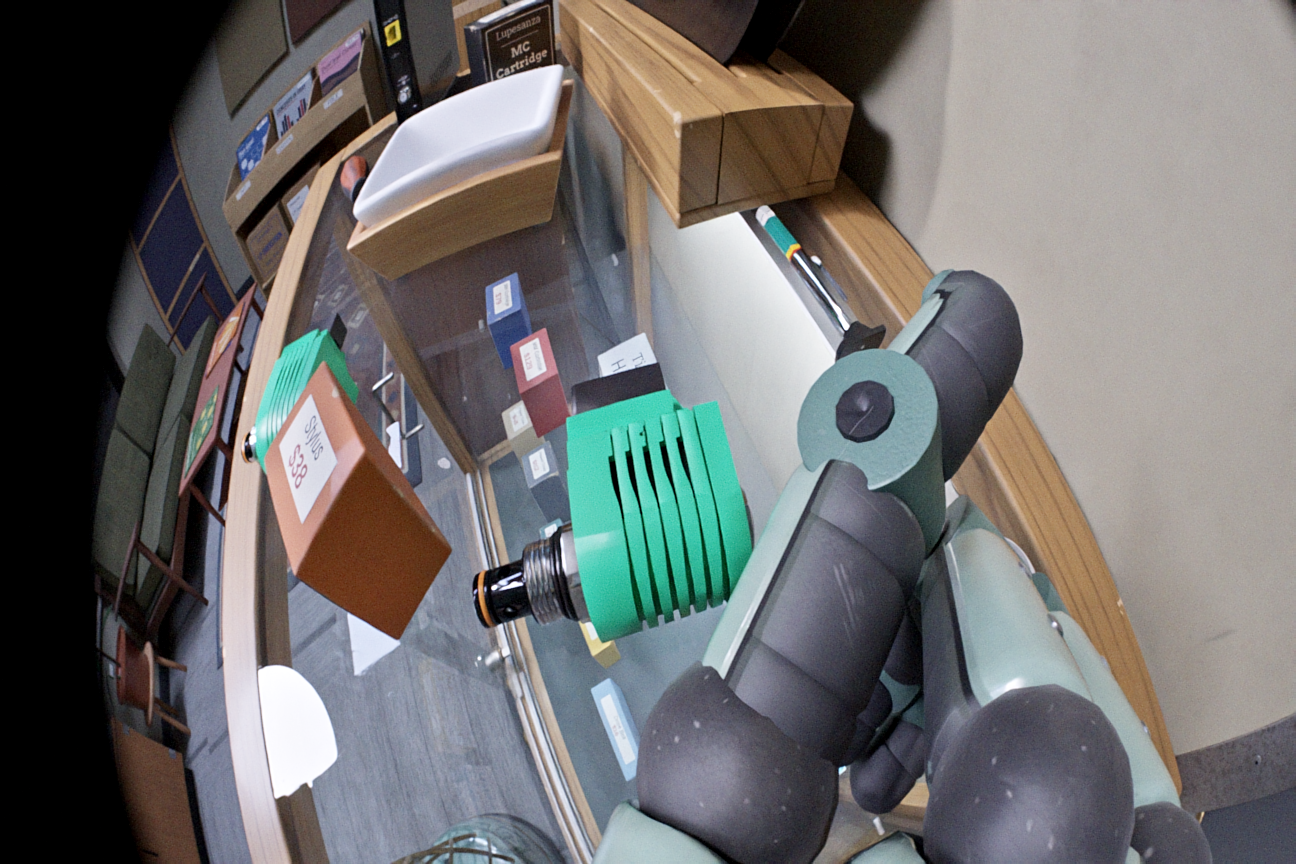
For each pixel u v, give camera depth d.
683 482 0.108
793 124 0.173
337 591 0.077
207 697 0.534
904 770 0.069
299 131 0.776
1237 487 0.097
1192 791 0.133
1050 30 0.097
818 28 0.203
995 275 0.186
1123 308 0.129
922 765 0.069
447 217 0.145
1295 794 0.064
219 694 0.579
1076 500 0.186
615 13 0.211
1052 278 0.157
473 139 0.170
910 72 0.170
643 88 0.161
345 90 0.884
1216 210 0.071
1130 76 0.078
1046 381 0.182
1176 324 0.107
